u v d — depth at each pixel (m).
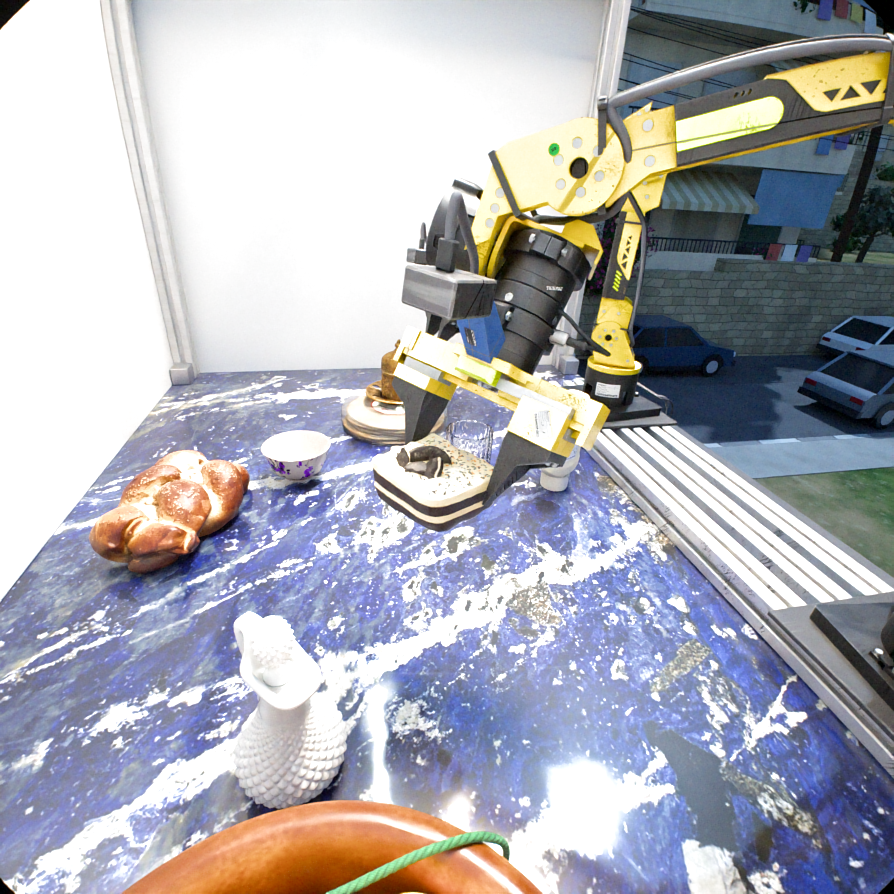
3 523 0.509
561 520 0.672
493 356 0.354
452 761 0.380
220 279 1.036
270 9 0.850
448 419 0.950
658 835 0.341
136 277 0.887
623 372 0.855
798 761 0.390
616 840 0.337
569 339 0.358
